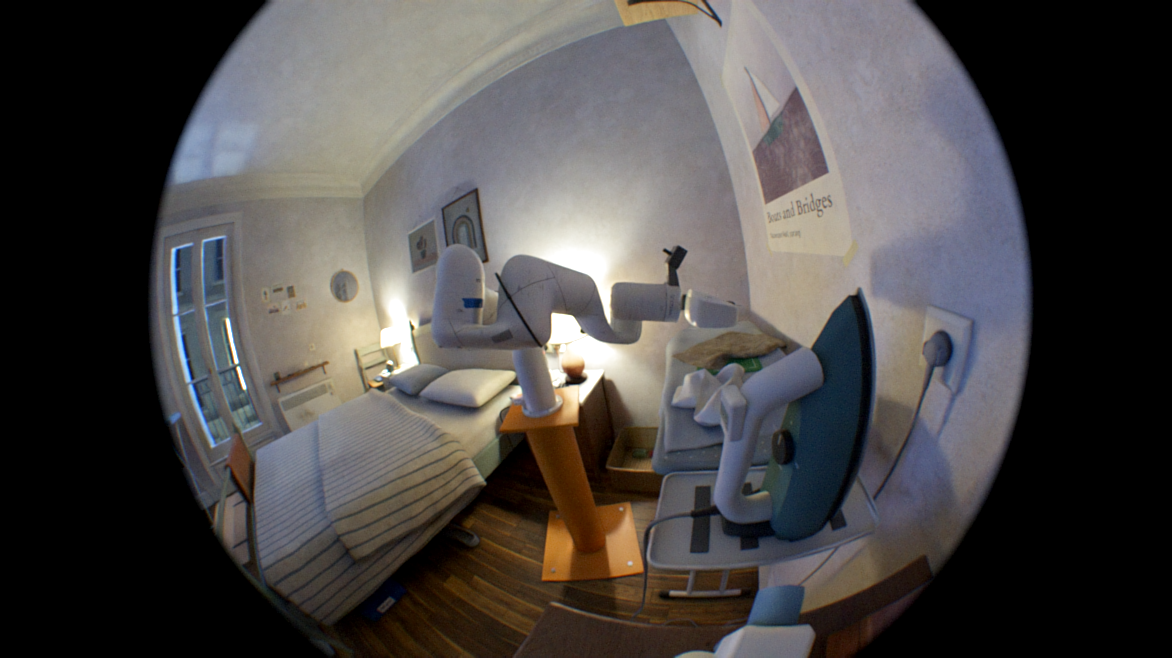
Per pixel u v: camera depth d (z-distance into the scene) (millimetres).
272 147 637
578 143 1247
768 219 682
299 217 1419
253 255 888
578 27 1008
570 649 71
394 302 2206
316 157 1216
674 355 732
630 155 1169
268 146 586
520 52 1174
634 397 1428
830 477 118
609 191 1249
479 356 1708
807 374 142
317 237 1684
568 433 681
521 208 1447
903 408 136
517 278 343
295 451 577
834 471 117
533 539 840
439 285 341
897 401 153
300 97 509
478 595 483
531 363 638
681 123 1039
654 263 1245
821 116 237
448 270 344
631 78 1054
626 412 1467
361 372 2139
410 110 1421
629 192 1215
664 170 1129
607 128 1174
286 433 1008
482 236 1570
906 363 146
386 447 795
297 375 1265
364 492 492
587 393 1174
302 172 1236
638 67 1022
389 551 404
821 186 328
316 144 1069
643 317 465
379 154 1802
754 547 148
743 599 335
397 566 390
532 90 1260
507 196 1466
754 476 254
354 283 2183
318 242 1702
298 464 495
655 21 883
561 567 668
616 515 945
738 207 1030
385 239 2103
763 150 556
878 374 211
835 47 104
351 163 1679
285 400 1084
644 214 1213
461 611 376
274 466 377
